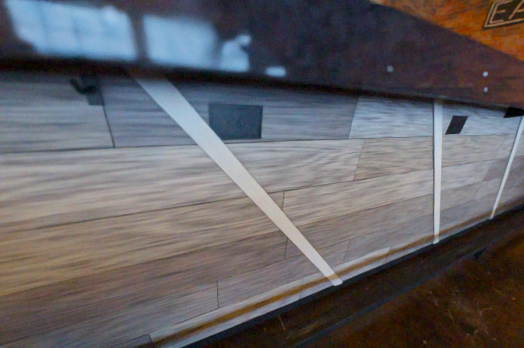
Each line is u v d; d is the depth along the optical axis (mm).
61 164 322
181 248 488
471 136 838
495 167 1121
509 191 1466
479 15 3421
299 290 812
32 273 377
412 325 832
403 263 1156
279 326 805
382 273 1081
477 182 1110
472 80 274
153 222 429
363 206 730
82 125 311
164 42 126
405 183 780
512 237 1454
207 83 354
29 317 413
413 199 870
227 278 604
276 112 431
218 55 141
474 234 1462
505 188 1388
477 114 777
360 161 614
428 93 249
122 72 302
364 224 792
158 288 516
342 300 923
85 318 469
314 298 913
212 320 667
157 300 533
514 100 353
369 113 540
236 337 760
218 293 618
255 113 411
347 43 175
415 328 821
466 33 3624
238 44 143
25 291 387
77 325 468
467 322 853
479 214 1395
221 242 531
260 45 149
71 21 107
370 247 904
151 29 121
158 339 602
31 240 352
